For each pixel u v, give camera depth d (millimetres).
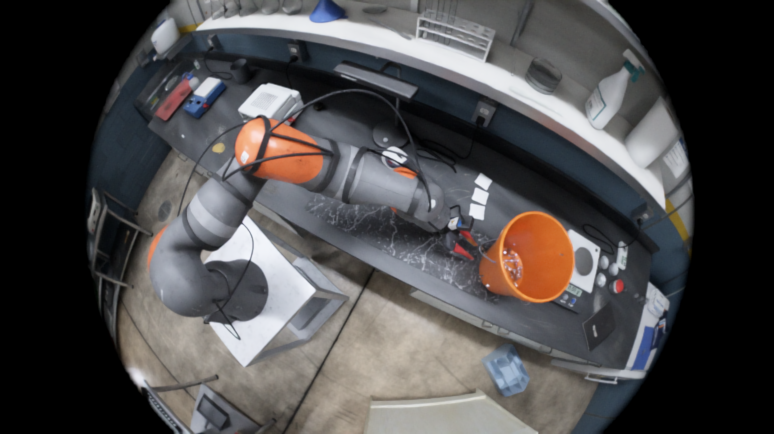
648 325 807
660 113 306
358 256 918
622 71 341
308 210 972
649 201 454
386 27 608
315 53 1047
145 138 1730
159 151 2002
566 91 545
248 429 1132
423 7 645
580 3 345
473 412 1108
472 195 1003
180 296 450
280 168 468
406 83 659
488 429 865
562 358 1344
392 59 576
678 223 611
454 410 1178
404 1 648
